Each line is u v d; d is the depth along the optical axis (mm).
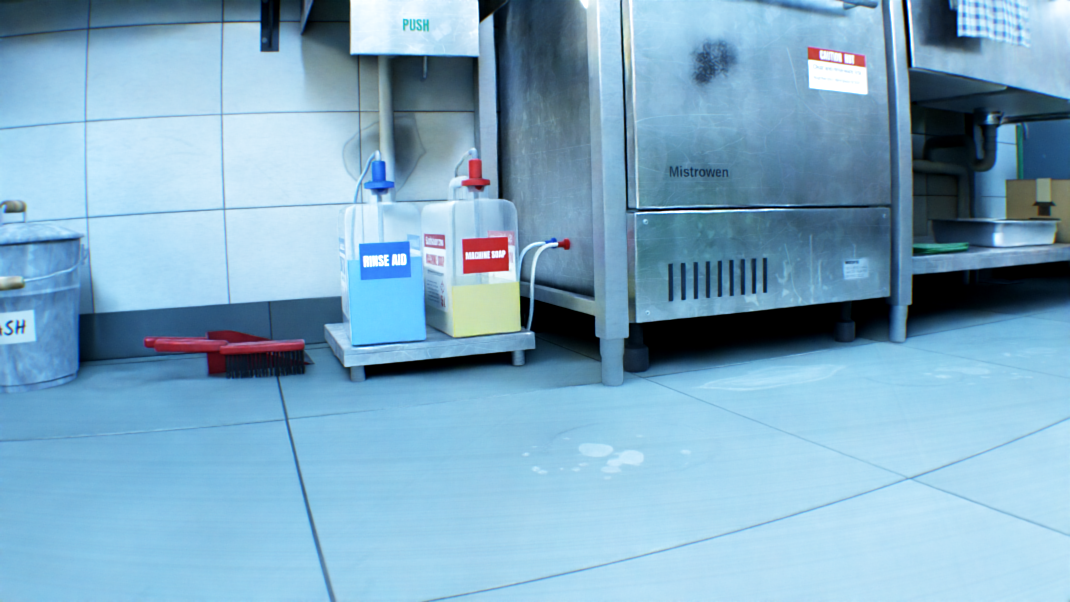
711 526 632
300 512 682
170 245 1485
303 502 708
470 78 1706
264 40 1513
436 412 1044
